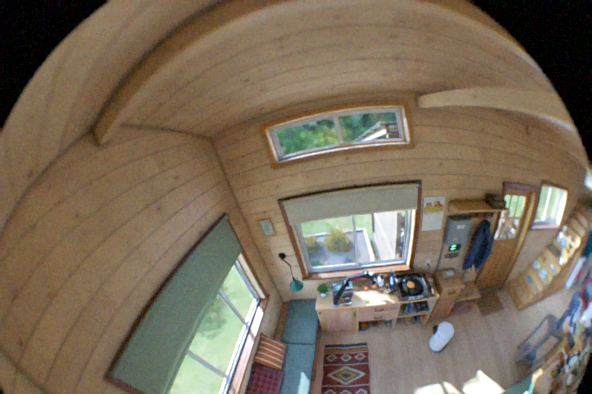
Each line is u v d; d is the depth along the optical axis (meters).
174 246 1.149
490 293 1.965
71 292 0.425
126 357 0.619
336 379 2.132
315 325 2.449
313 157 1.518
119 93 0.329
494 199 1.067
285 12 0.198
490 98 0.226
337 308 2.186
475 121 0.776
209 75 0.587
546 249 0.938
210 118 1.110
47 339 0.227
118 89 0.312
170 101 0.674
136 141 0.762
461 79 0.433
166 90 0.556
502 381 0.892
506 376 0.890
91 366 0.426
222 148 1.591
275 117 1.334
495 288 1.967
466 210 1.231
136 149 0.778
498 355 1.208
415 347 2.061
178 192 1.188
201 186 1.440
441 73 0.482
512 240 1.399
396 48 0.403
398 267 2.166
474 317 1.886
